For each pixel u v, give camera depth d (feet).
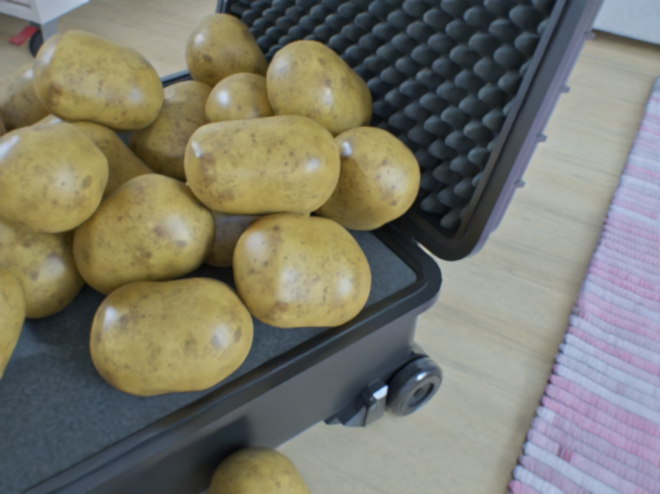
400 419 1.799
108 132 1.548
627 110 2.958
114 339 1.217
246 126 1.304
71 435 1.253
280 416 1.510
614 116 2.920
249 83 1.612
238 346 1.249
